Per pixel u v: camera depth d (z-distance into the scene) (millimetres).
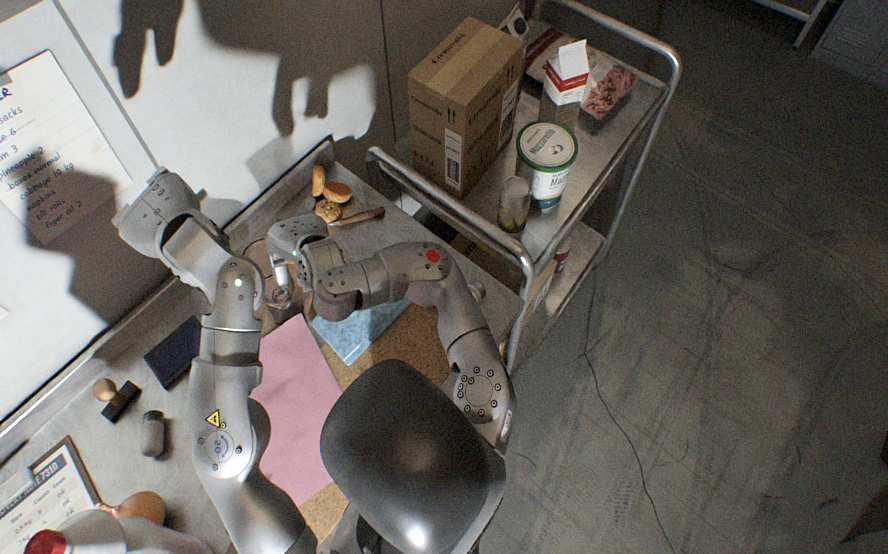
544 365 1813
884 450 1589
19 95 599
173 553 602
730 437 1673
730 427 1690
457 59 993
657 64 2667
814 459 1633
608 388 1766
